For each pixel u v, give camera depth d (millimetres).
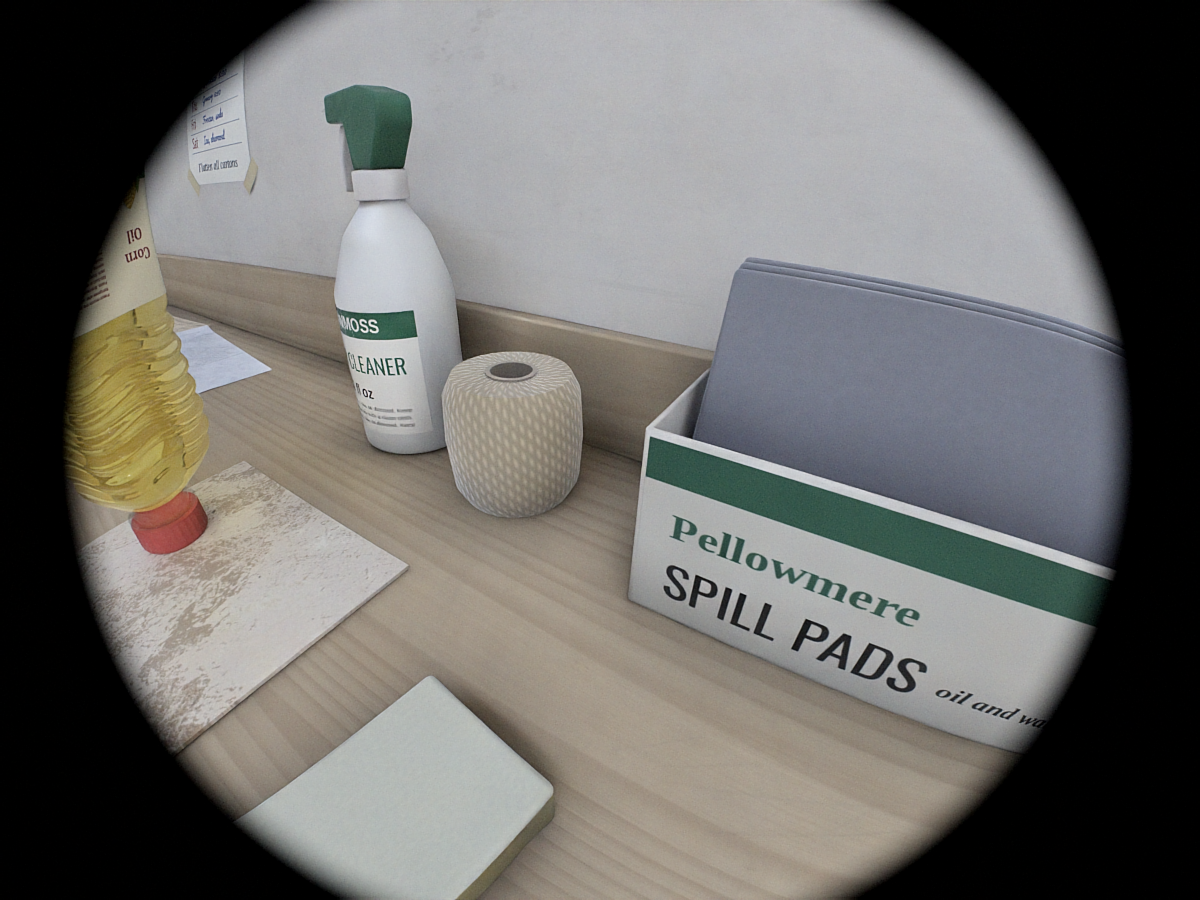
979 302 172
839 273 195
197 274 642
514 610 240
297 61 380
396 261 293
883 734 184
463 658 215
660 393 328
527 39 277
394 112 255
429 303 313
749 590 203
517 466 273
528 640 225
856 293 182
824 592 183
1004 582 143
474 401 260
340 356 519
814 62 212
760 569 194
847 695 202
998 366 162
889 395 183
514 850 137
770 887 135
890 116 207
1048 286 202
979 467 171
